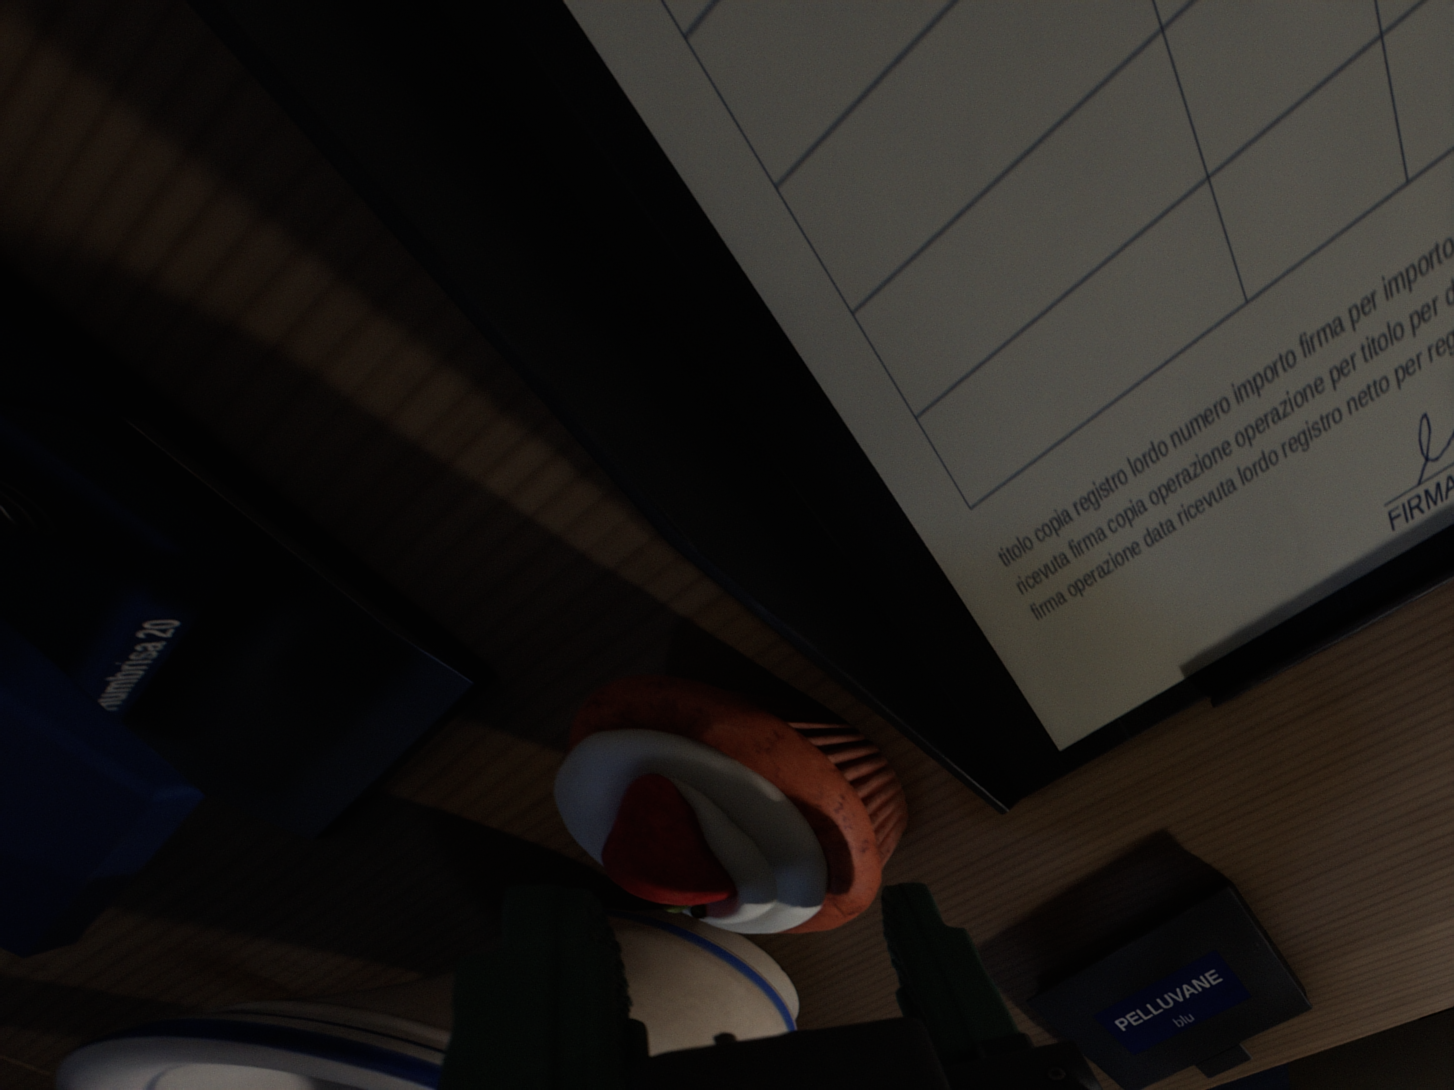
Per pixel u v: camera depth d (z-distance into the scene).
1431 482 0.146
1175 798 0.204
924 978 0.132
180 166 0.114
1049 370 0.132
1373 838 0.217
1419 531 0.152
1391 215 0.120
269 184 0.116
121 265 0.121
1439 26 0.106
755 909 0.154
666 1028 0.190
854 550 0.151
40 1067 0.260
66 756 0.114
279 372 0.132
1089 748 0.185
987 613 0.160
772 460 0.139
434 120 0.094
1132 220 0.119
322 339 0.129
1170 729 0.189
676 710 0.138
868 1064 0.077
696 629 0.166
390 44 0.091
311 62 0.081
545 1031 0.091
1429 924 0.243
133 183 0.115
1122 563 0.154
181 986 0.236
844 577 0.148
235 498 0.139
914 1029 0.085
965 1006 0.129
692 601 0.162
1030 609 0.160
